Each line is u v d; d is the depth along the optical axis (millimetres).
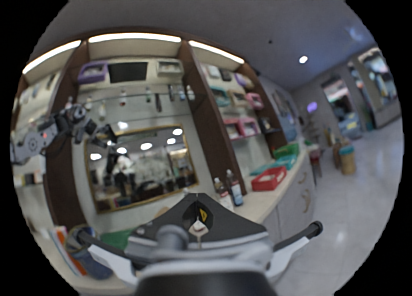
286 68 1985
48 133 93
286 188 442
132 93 641
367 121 1017
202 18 772
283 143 1079
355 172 727
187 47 717
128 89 631
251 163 1016
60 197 165
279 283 272
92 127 275
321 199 932
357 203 354
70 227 144
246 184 717
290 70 2075
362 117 1245
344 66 1308
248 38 1150
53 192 130
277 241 340
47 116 143
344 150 951
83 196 329
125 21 489
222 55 1082
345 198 581
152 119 674
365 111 1079
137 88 668
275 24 846
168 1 468
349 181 727
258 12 691
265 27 928
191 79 749
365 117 1124
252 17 781
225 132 599
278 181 491
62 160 245
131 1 308
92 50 407
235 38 1140
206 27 908
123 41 524
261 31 1009
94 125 284
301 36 963
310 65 1819
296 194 528
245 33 1056
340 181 906
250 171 979
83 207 307
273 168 648
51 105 158
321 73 2197
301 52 1386
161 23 703
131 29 455
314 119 3003
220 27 935
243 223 62
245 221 64
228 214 76
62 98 236
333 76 1874
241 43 1243
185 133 766
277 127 1111
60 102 224
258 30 995
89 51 393
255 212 345
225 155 600
